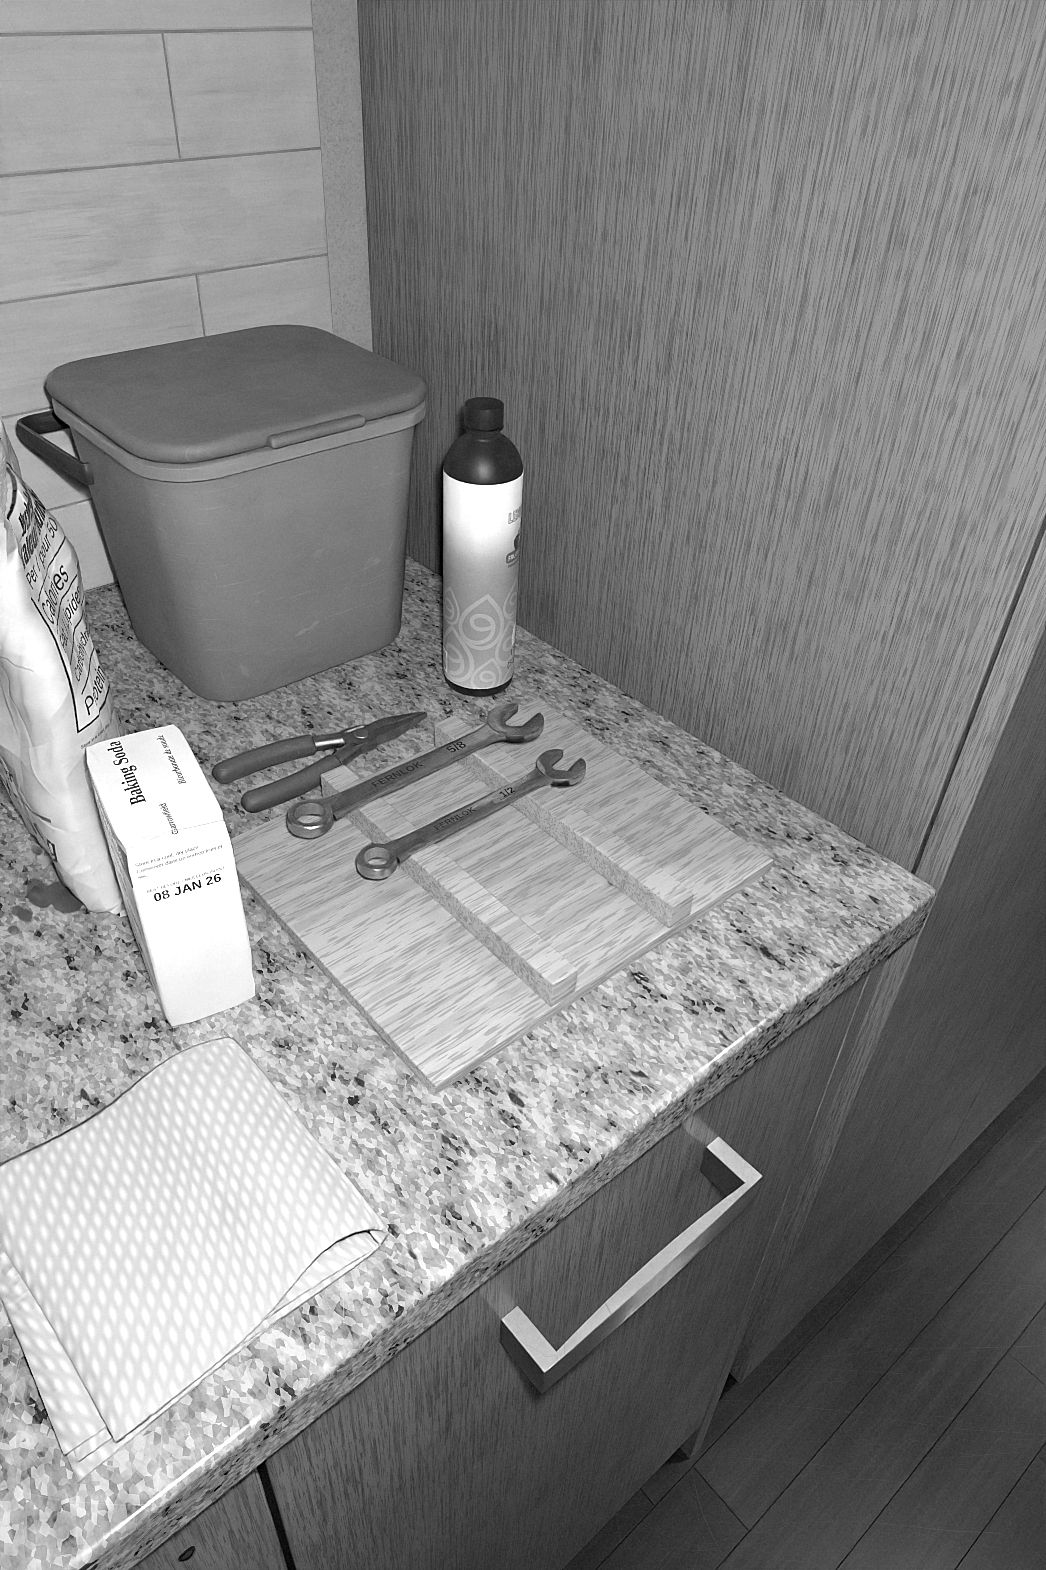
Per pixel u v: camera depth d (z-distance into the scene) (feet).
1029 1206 4.889
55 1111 1.672
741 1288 3.070
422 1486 2.054
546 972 1.814
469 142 2.519
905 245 1.827
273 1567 1.752
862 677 2.248
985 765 2.108
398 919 1.978
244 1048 1.777
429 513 3.250
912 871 2.358
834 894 2.114
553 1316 2.055
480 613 2.449
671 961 1.961
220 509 2.208
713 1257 2.660
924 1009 2.806
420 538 3.343
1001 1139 5.147
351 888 2.037
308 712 2.531
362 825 2.143
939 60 1.674
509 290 2.609
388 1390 1.692
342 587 2.546
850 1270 4.614
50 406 2.630
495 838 2.163
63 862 1.920
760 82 1.912
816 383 2.061
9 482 1.623
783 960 1.973
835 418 2.059
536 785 2.187
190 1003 1.783
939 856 2.281
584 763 2.242
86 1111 1.674
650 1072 1.769
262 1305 1.406
